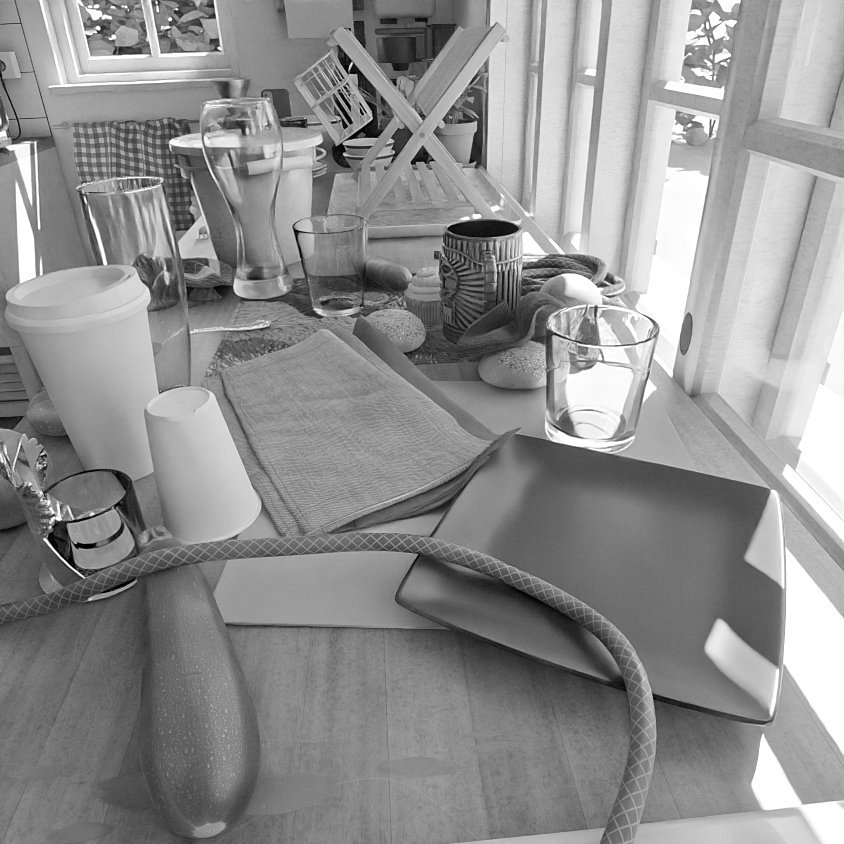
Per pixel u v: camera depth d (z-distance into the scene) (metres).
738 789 0.293
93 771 0.307
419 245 1.053
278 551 0.380
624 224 0.984
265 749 0.315
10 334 2.131
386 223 1.167
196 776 0.257
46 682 0.350
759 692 0.312
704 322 0.587
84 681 0.351
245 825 0.285
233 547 0.372
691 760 0.306
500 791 0.296
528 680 0.346
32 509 0.365
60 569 0.388
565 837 0.264
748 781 0.296
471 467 0.473
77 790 0.299
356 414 0.555
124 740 0.320
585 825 0.282
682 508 0.448
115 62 2.416
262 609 0.389
